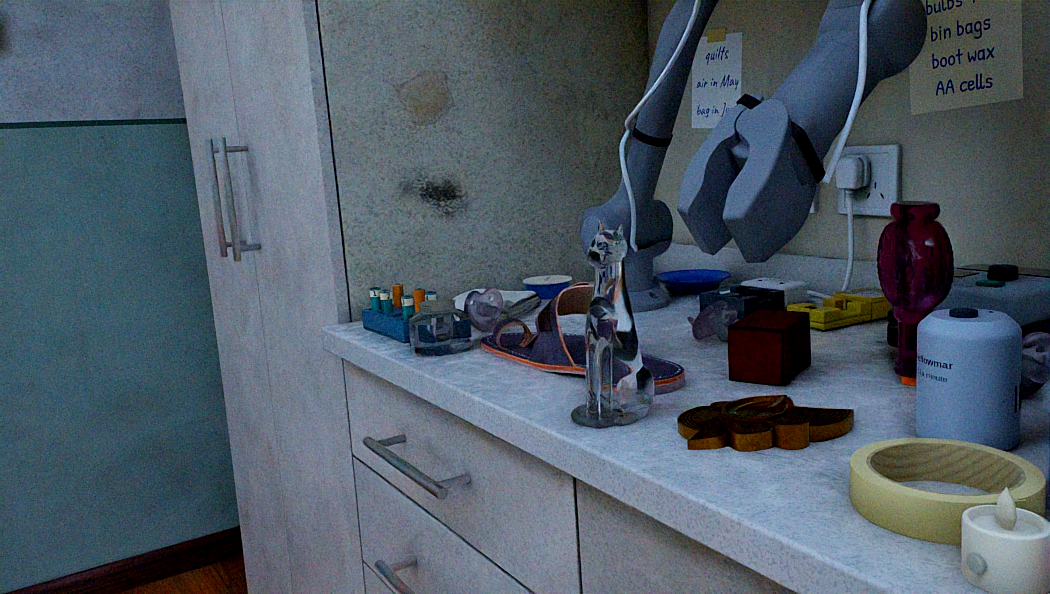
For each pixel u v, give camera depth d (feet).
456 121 3.996
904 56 2.500
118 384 7.331
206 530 7.853
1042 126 2.937
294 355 4.479
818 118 2.388
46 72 6.816
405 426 3.306
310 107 3.687
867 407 2.264
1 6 6.627
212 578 7.609
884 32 2.445
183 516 7.734
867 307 3.175
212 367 7.708
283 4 3.775
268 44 4.047
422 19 3.853
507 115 4.133
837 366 2.655
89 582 7.369
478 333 3.431
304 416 4.485
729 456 1.982
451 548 3.096
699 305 3.703
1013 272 2.606
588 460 2.091
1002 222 3.093
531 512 2.549
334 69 3.672
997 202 3.098
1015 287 2.523
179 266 7.468
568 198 4.372
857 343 2.913
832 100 2.408
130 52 7.096
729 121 2.442
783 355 2.465
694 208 2.374
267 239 4.587
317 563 4.670
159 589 7.494
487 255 4.163
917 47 2.520
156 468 7.568
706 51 4.171
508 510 2.674
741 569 1.809
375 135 3.799
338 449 4.071
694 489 1.812
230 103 4.798
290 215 4.172
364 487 3.826
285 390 4.731
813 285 3.781
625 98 4.486
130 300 7.302
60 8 6.819
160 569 7.651
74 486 7.255
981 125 3.106
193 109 5.603
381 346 3.315
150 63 7.180
